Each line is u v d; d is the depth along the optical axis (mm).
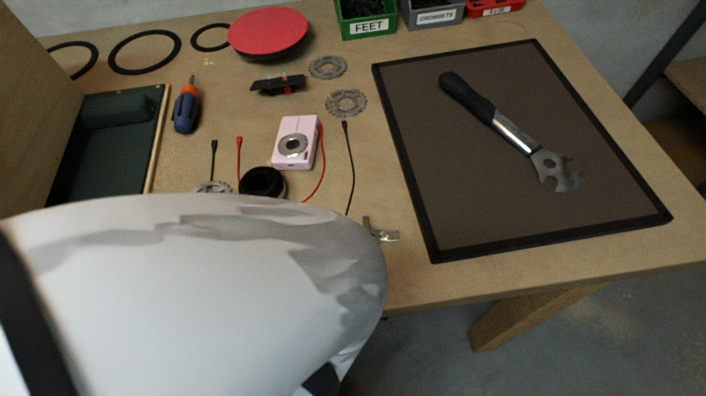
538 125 521
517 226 436
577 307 1207
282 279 94
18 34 456
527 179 472
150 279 69
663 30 982
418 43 665
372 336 1203
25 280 57
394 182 499
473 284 413
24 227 68
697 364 1093
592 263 417
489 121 508
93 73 685
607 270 411
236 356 74
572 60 610
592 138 501
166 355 64
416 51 653
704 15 921
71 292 60
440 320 1216
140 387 60
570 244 431
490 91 566
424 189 475
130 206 86
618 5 898
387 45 668
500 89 567
